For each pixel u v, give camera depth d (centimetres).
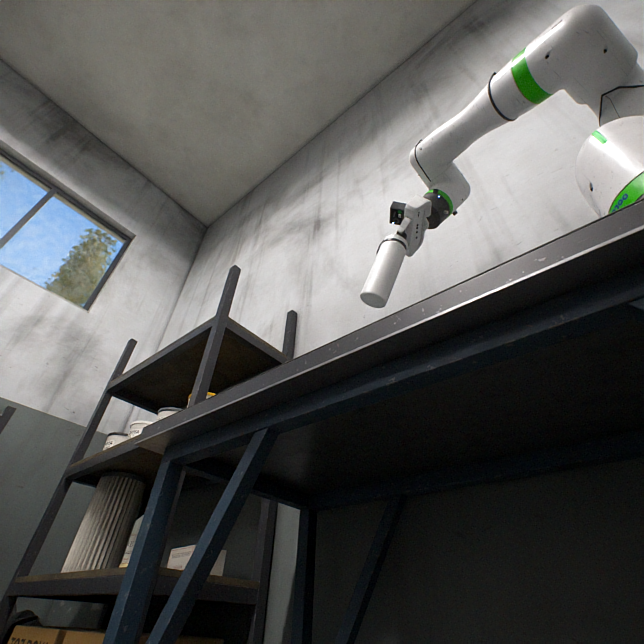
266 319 216.8
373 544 93.9
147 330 315.7
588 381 59.3
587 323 42.7
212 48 299.9
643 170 47.0
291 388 64.9
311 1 275.0
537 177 137.9
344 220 220.0
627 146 50.3
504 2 237.6
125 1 279.7
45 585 122.3
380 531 94.6
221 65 308.7
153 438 85.2
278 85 318.2
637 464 76.5
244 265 288.2
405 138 225.7
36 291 259.2
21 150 293.2
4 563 192.9
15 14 288.7
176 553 120.5
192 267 383.2
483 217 145.1
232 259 314.5
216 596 103.6
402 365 55.1
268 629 110.3
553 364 56.1
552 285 43.7
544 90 80.9
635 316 40.6
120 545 152.6
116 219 337.5
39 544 150.2
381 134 252.3
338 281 188.4
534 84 80.4
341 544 109.8
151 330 318.8
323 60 302.9
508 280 45.0
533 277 42.9
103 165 351.2
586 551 74.4
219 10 281.3
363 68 306.0
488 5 251.5
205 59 306.0
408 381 54.0
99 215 332.8
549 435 75.3
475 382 60.9
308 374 61.1
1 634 139.4
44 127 318.0
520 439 77.3
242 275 279.5
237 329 154.7
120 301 306.9
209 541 62.2
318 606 104.2
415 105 241.8
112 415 265.1
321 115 335.1
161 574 95.1
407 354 55.6
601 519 75.5
